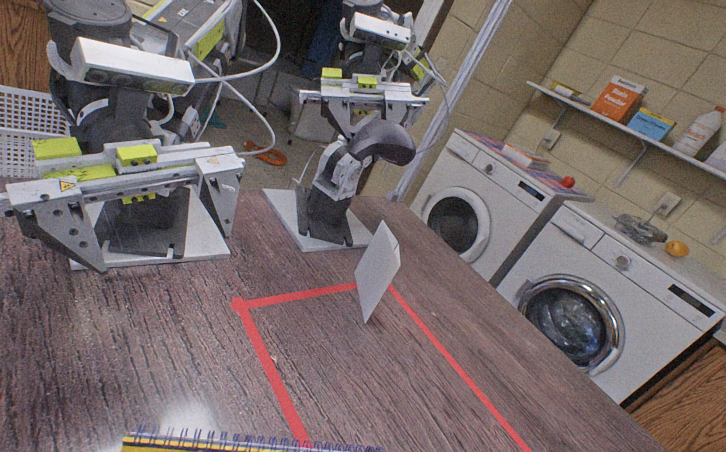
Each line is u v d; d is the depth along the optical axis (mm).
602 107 2090
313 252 786
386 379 585
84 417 379
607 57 2245
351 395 534
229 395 460
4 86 1395
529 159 1995
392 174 2229
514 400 669
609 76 2236
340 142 808
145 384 430
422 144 1141
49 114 1517
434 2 1695
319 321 628
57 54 332
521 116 2625
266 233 772
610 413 757
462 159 2128
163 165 352
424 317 761
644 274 1504
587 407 742
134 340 467
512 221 1910
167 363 461
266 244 741
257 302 605
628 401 1792
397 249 664
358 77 568
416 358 653
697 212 1943
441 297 851
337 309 671
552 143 2429
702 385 1479
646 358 1501
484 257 2022
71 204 293
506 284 1931
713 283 1567
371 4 549
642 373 1510
